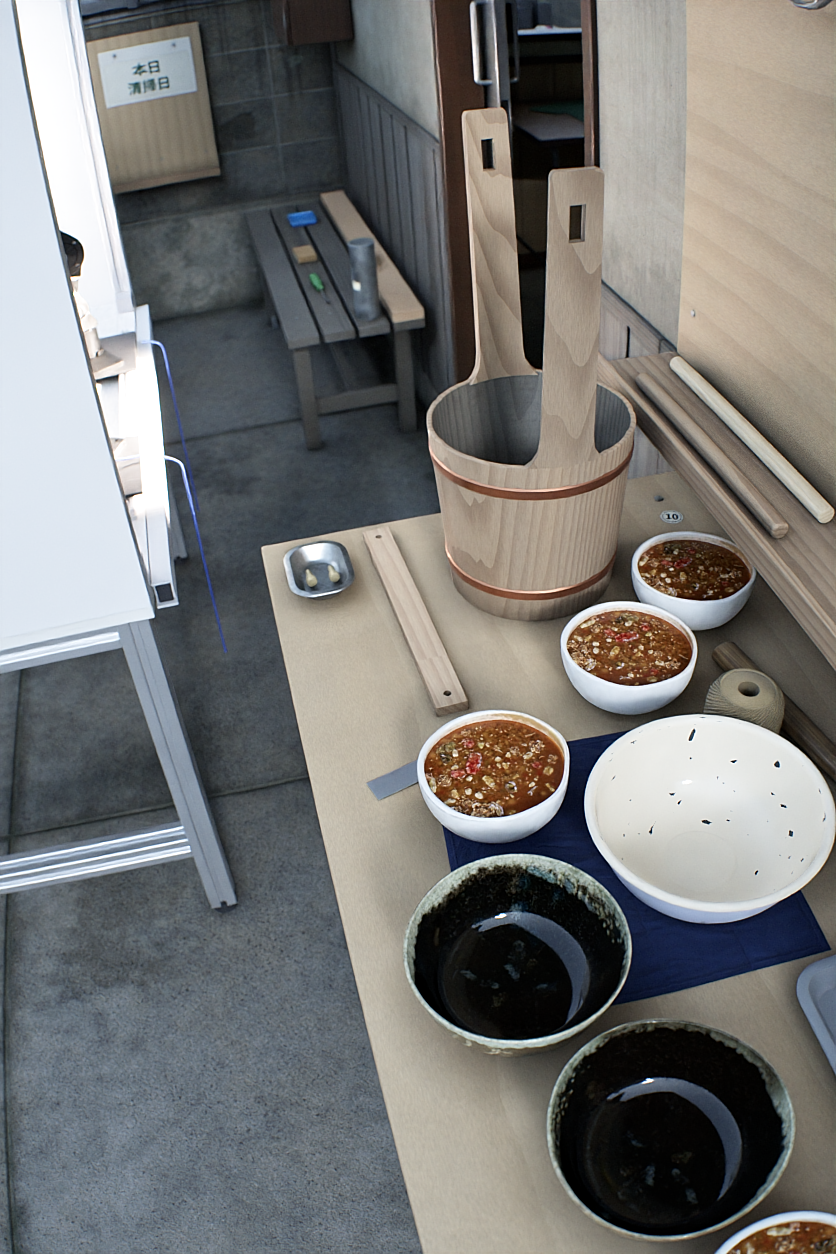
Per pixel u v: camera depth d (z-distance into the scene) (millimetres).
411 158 2697
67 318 1118
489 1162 715
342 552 1284
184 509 2927
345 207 3590
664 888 892
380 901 911
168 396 3499
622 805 939
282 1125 1535
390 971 854
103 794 2112
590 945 827
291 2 2952
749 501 996
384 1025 815
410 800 1000
